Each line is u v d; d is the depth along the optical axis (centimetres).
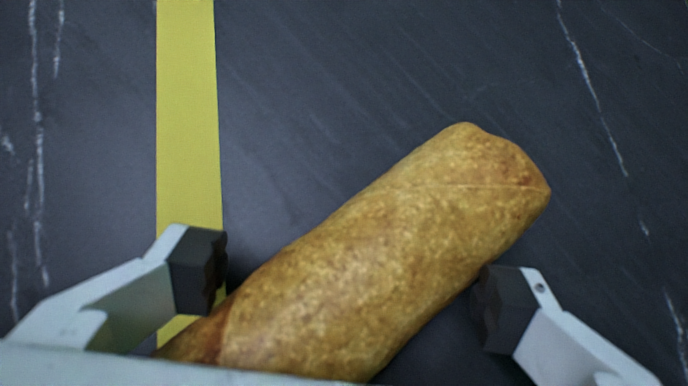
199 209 13.5
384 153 14.8
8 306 12.0
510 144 11.0
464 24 16.9
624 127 16.5
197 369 5.8
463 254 10.3
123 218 13.1
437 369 13.0
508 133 15.7
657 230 15.4
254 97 14.8
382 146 14.9
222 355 8.8
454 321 13.5
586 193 15.4
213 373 5.8
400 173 11.3
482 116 15.8
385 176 11.7
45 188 13.1
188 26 15.2
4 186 12.9
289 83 15.1
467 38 16.7
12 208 12.8
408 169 11.3
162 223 13.2
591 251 14.8
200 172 13.8
